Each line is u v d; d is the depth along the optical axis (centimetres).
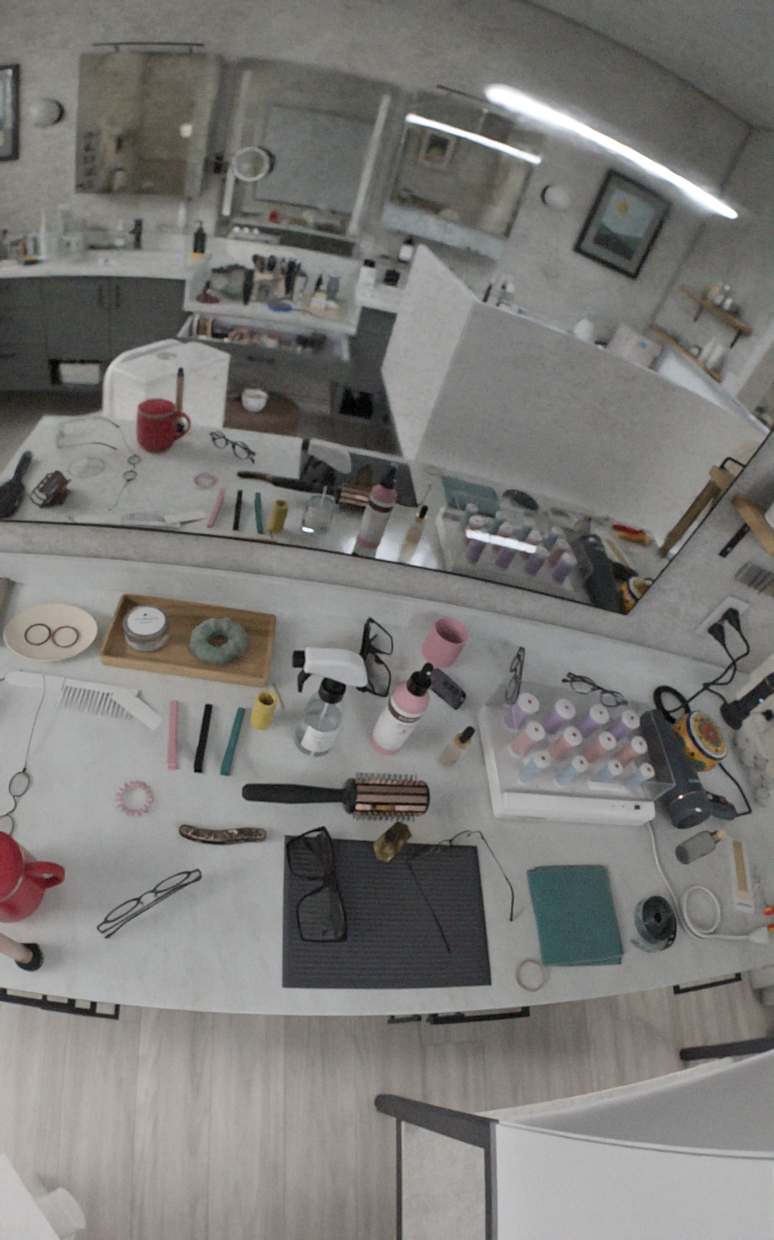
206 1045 126.9
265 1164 113.4
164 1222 100.5
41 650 76.9
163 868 65.0
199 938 61.6
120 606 82.1
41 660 74.6
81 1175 102.4
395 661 89.8
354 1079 129.0
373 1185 114.5
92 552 80.5
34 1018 120.2
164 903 62.8
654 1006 153.1
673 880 78.7
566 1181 49.6
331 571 85.6
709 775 93.1
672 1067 142.4
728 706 102.6
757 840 87.4
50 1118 108.1
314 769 76.4
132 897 62.3
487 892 71.8
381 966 63.8
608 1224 40.7
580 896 73.1
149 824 67.5
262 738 77.3
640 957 70.6
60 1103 110.8
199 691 79.2
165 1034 126.1
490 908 70.6
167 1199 103.9
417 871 71.3
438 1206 95.8
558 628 94.8
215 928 62.6
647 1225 35.8
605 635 97.0
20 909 53.6
